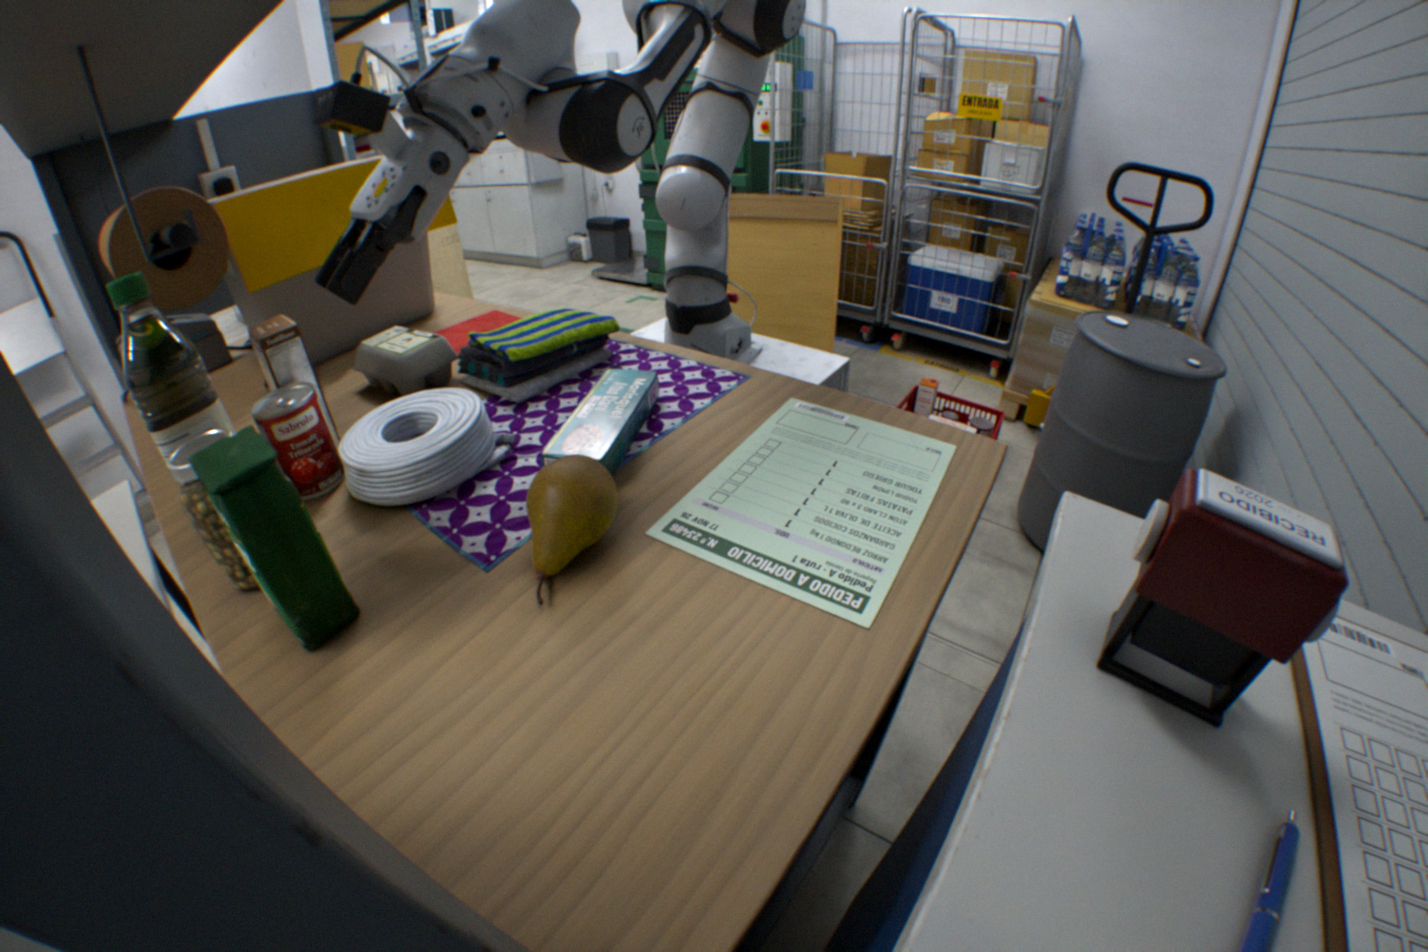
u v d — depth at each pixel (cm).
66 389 157.4
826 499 53.6
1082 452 147.0
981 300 259.5
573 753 33.7
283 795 5.2
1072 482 153.0
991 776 21.6
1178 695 22.8
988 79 228.9
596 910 26.0
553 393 73.1
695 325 102.0
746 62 74.4
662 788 31.8
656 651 40.2
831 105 313.6
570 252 481.7
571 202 466.2
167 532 52.0
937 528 49.8
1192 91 197.5
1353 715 19.8
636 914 25.8
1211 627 20.3
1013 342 256.3
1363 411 69.1
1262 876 15.6
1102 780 20.6
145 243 40.4
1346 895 13.6
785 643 40.5
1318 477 81.1
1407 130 59.4
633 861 28.2
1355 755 18.1
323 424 55.3
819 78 311.6
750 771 32.6
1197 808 18.6
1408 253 59.4
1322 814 16.6
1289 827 16.1
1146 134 222.8
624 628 42.0
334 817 7.0
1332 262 88.3
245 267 67.5
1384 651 22.4
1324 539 16.6
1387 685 20.6
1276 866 15.1
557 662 39.5
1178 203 229.9
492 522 52.2
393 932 7.2
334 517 53.5
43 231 132.6
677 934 25.0
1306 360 96.2
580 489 44.7
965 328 272.4
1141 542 22.3
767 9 62.2
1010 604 156.5
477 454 56.6
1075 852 18.3
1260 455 112.9
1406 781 16.3
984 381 274.6
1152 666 25.0
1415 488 51.4
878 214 289.1
